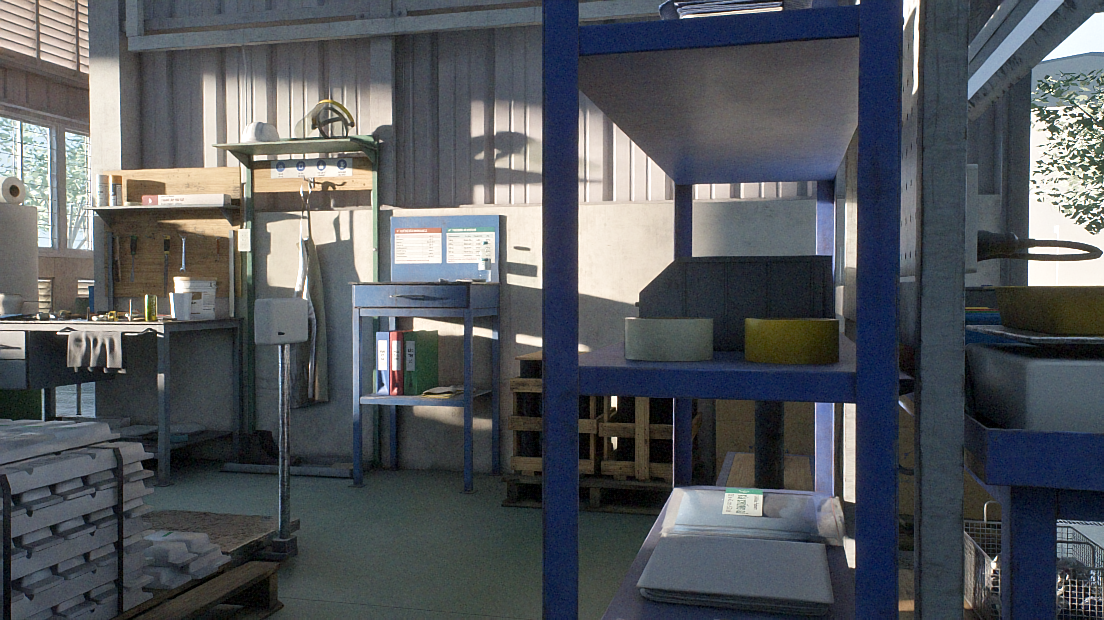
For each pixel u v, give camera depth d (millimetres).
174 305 4725
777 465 2517
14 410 5274
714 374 918
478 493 4310
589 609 2751
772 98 1158
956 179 865
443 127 4978
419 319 4859
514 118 4877
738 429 3467
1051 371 883
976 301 1943
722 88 1100
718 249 4462
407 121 5029
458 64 4949
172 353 5238
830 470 2041
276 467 4749
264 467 4767
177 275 5199
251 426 5086
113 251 5299
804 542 1557
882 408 876
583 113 4783
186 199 5049
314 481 4589
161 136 5416
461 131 4953
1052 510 869
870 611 883
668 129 1378
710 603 1301
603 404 4395
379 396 4456
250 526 3307
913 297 924
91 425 2398
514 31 4867
